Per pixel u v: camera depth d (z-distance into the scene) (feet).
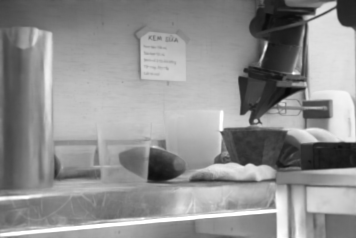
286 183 3.531
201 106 6.634
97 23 6.030
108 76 6.074
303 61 5.168
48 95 3.607
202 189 3.679
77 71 5.907
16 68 3.511
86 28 5.969
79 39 5.928
